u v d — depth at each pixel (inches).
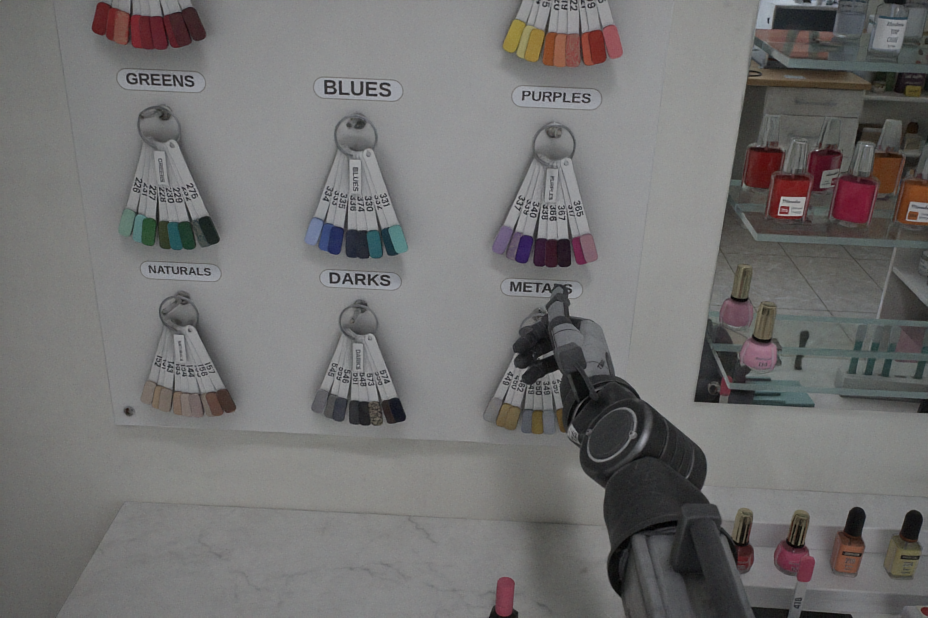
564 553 42.47
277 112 35.77
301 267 38.51
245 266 38.59
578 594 40.09
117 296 39.40
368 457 43.33
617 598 39.96
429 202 37.10
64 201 38.45
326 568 41.01
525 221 36.65
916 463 42.38
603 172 36.32
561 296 34.08
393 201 37.14
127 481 44.43
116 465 44.05
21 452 43.93
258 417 41.73
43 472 44.38
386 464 43.46
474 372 40.34
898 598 39.26
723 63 35.11
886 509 42.09
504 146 36.02
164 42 33.90
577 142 35.84
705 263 38.59
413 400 41.05
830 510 41.88
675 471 24.91
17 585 47.47
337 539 42.79
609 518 24.80
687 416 41.76
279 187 37.06
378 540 42.83
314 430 41.91
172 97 35.67
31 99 36.66
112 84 35.54
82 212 38.63
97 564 40.72
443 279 38.51
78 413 42.88
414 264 38.27
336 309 39.28
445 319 39.30
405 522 44.07
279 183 36.99
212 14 34.29
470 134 35.86
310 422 41.74
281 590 39.68
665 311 39.59
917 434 41.73
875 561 40.94
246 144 36.36
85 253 39.42
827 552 41.37
